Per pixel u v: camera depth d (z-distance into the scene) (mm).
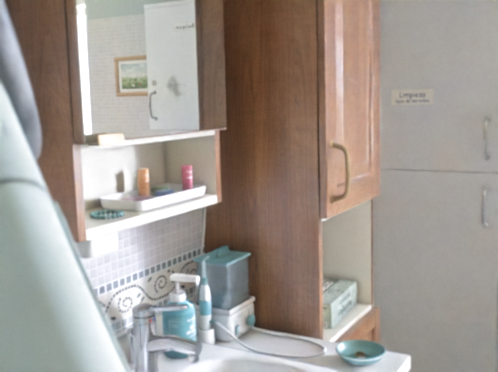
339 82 1506
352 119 1581
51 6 1024
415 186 2312
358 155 1628
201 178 1434
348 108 1554
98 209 1273
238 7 1509
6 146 169
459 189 2236
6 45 189
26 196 163
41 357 142
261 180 1538
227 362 1352
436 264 2311
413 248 2345
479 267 2236
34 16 1046
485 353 2264
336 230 1847
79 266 165
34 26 1049
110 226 1126
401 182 2336
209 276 1651
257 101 1516
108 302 1344
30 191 165
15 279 150
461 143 2213
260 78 1504
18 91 196
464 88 2185
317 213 1475
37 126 211
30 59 1063
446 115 2226
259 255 1568
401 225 2357
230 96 1551
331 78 1453
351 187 1592
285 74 1470
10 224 157
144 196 1298
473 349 2283
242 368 1349
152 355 1245
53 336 145
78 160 1052
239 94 1538
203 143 1420
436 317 2336
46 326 146
